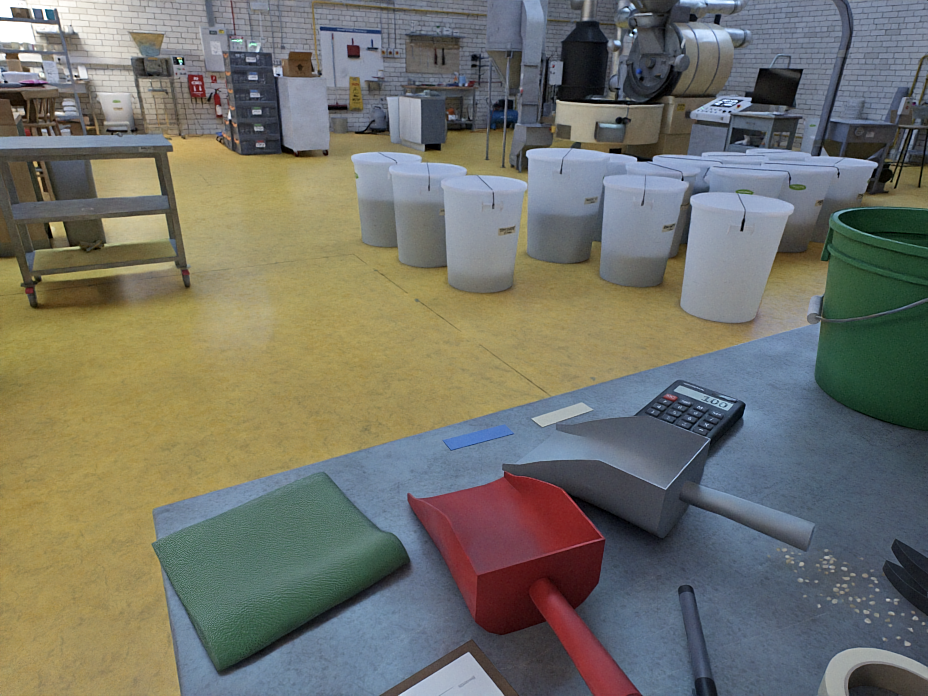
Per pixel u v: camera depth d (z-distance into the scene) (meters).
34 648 1.502
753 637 0.509
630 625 0.516
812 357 1.016
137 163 8.135
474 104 13.243
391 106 10.811
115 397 2.596
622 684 0.398
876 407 0.830
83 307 3.500
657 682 0.469
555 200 4.361
